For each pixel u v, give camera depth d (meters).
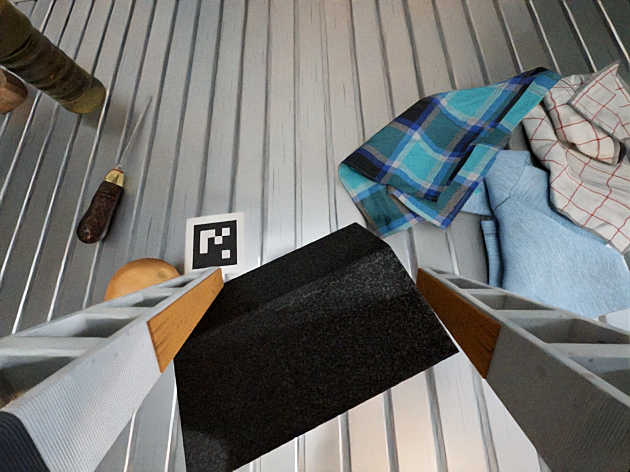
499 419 0.208
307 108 0.318
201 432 0.070
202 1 0.398
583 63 0.297
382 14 0.351
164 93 0.350
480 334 0.060
